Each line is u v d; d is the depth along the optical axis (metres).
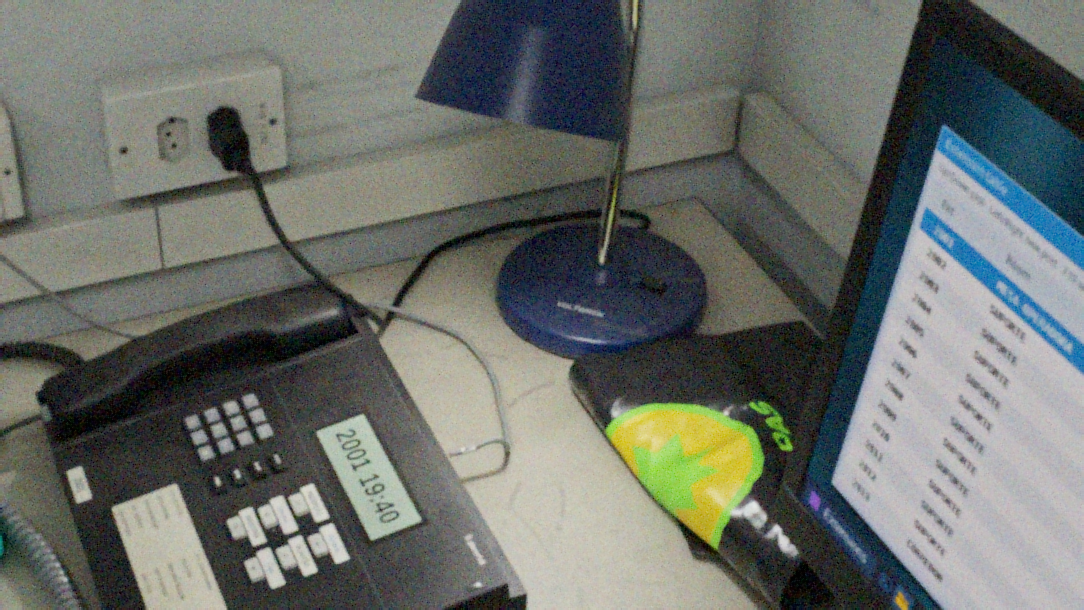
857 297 0.855
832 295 1.317
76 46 1.123
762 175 1.337
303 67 1.199
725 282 1.286
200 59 1.162
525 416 1.159
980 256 0.772
